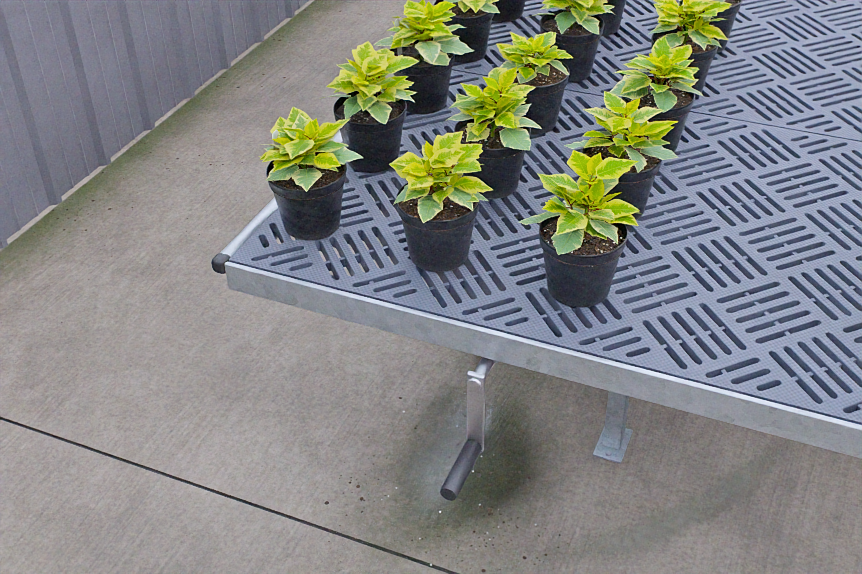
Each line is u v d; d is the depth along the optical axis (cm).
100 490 214.8
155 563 200.1
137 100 325.4
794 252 147.5
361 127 158.6
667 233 152.4
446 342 138.8
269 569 198.4
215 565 199.4
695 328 134.3
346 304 142.2
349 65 161.7
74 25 288.8
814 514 206.2
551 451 220.7
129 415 231.8
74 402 235.4
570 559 198.9
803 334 133.0
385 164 164.8
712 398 126.1
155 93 333.1
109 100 312.4
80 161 307.1
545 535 203.5
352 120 161.4
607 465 217.3
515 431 225.5
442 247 141.1
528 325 135.5
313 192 144.4
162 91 336.3
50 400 236.0
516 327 135.2
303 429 227.2
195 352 247.9
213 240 284.0
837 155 166.9
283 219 150.7
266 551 201.8
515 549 201.0
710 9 175.5
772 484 212.4
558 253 129.9
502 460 219.0
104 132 314.2
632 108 148.1
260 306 261.1
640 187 148.4
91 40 299.5
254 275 146.3
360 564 198.9
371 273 144.9
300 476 216.6
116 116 317.7
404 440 224.1
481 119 149.4
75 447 224.5
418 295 140.8
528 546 201.5
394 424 227.9
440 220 139.6
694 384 126.3
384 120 157.3
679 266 144.7
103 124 312.9
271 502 211.3
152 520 208.3
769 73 189.6
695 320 137.4
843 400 123.5
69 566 199.9
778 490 211.2
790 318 136.7
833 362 128.8
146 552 202.2
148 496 213.3
